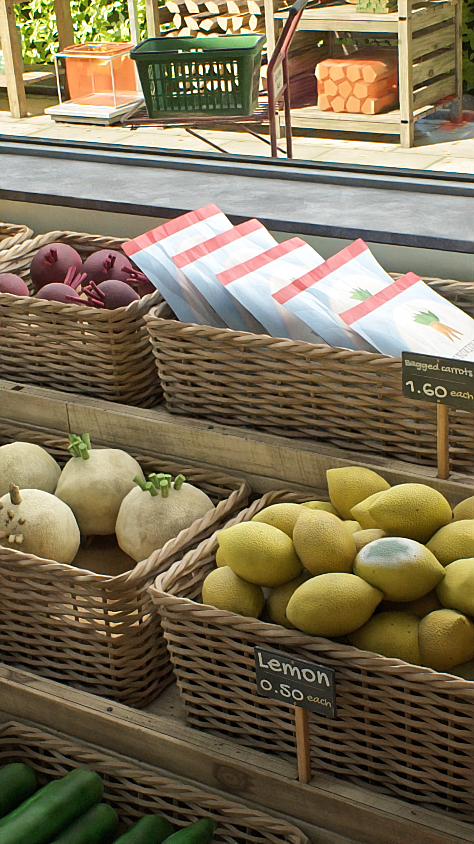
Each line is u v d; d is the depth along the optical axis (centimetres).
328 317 159.1
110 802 145.8
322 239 182.3
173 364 167.1
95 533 163.3
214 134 744.7
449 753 126.4
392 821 127.2
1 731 150.2
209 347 162.9
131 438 169.8
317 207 188.7
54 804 137.5
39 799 138.2
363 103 696.0
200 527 151.6
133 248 169.4
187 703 145.1
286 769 134.6
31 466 165.4
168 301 168.9
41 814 136.4
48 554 153.9
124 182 208.2
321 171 201.4
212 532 153.7
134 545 155.0
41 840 135.7
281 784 133.4
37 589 149.5
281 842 133.3
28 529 153.2
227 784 137.6
